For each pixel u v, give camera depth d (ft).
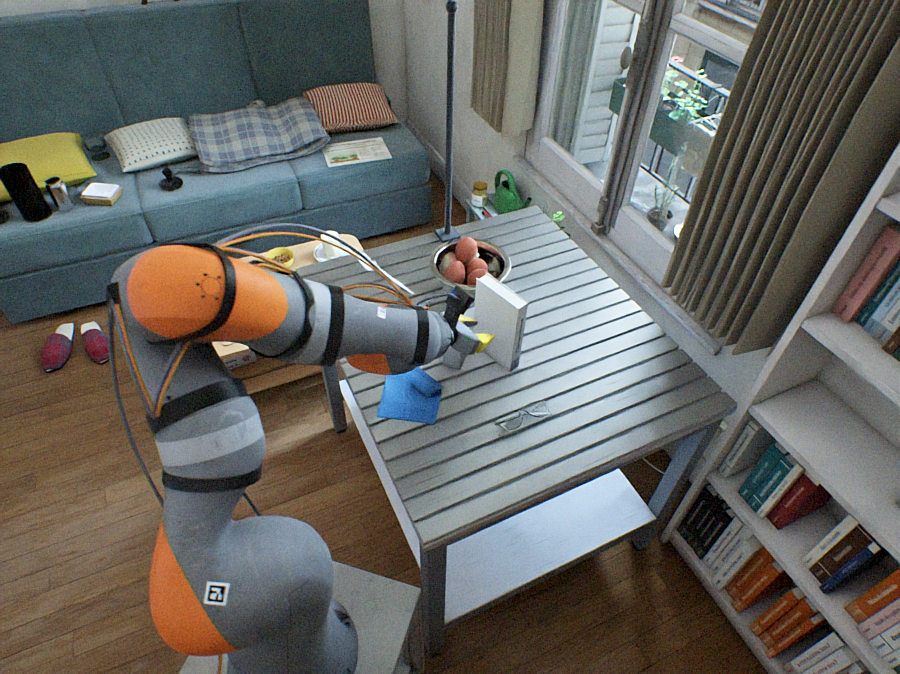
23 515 6.236
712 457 5.069
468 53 8.732
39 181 7.657
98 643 5.390
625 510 5.614
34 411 7.172
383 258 5.494
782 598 4.861
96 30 8.242
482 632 5.542
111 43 8.403
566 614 5.674
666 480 5.238
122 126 9.119
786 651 5.248
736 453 4.955
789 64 3.692
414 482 3.866
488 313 4.382
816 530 4.862
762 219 4.235
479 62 7.311
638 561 6.058
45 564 5.881
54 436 6.931
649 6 5.167
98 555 5.957
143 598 5.677
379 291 5.170
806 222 3.901
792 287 4.363
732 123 4.164
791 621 4.871
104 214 7.611
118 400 2.811
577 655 5.423
